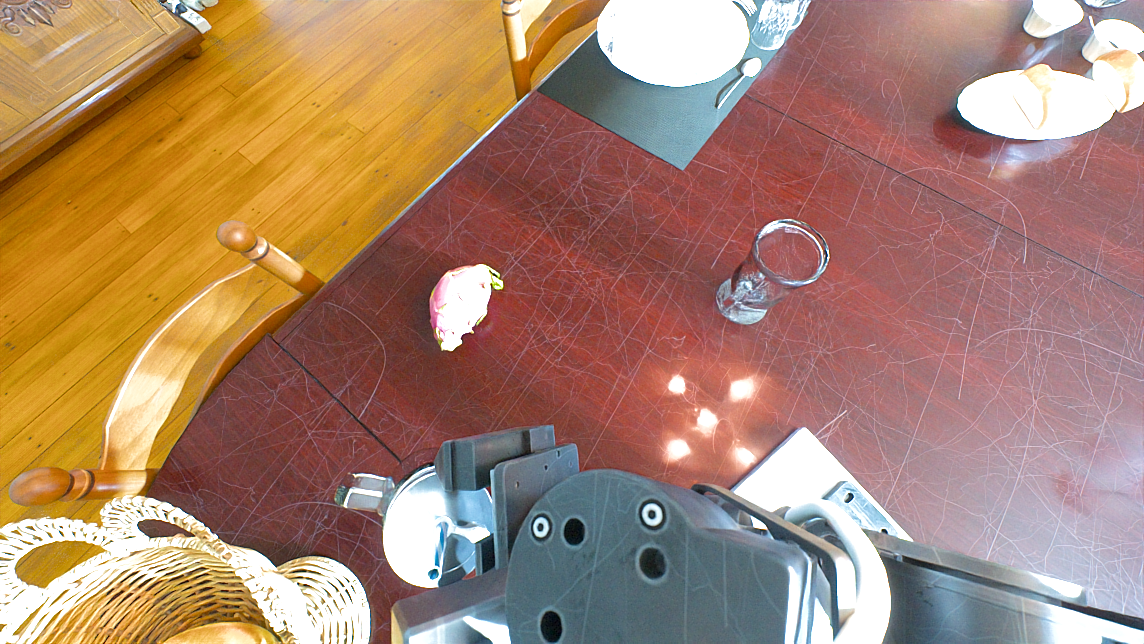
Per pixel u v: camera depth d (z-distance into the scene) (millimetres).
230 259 1509
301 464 522
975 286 574
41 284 1500
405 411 541
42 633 314
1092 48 694
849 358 545
